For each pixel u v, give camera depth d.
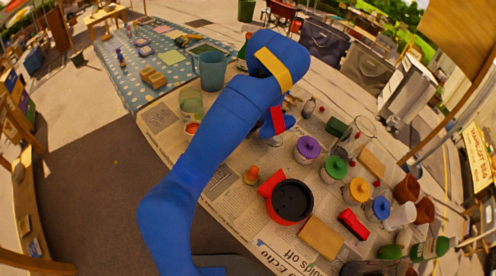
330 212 0.461
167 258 0.233
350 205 0.477
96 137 1.290
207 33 2.603
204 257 0.690
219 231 1.032
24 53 2.954
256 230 0.420
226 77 0.756
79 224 0.851
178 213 0.233
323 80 2.132
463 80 1.818
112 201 1.018
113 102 1.548
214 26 2.823
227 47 0.927
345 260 0.377
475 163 1.111
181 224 0.233
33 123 1.115
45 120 1.295
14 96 0.736
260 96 0.243
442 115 2.556
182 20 2.988
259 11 3.771
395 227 0.421
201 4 3.878
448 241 0.229
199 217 1.068
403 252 0.373
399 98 1.406
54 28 1.788
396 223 0.393
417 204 0.441
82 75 1.808
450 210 1.152
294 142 0.592
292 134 0.611
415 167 1.163
